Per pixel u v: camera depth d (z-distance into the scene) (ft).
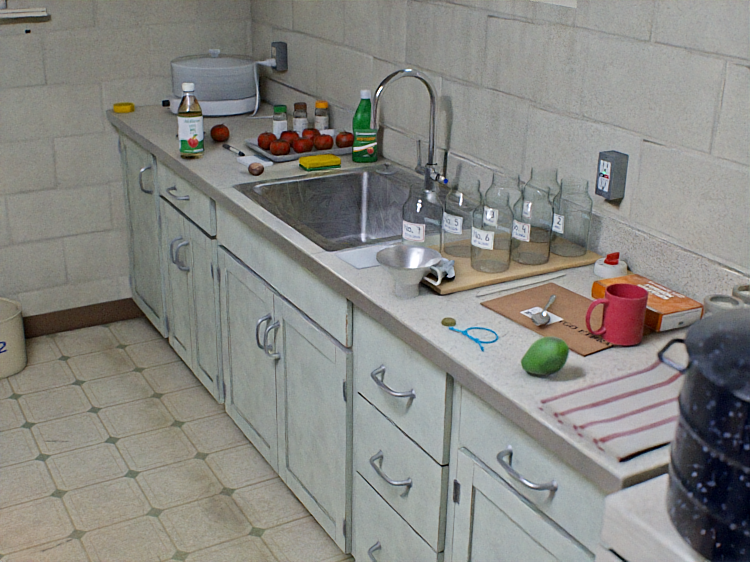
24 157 12.070
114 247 13.062
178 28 12.490
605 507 4.656
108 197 12.787
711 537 4.031
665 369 5.658
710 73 6.398
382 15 9.949
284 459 9.163
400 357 6.785
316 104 11.106
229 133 10.834
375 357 7.124
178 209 10.849
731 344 4.041
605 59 7.240
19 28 11.528
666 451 4.966
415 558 7.120
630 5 6.918
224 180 9.413
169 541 8.943
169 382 11.819
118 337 12.967
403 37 9.669
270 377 9.109
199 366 11.079
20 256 12.461
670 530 4.399
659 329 6.277
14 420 10.906
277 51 12.044
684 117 6.662
